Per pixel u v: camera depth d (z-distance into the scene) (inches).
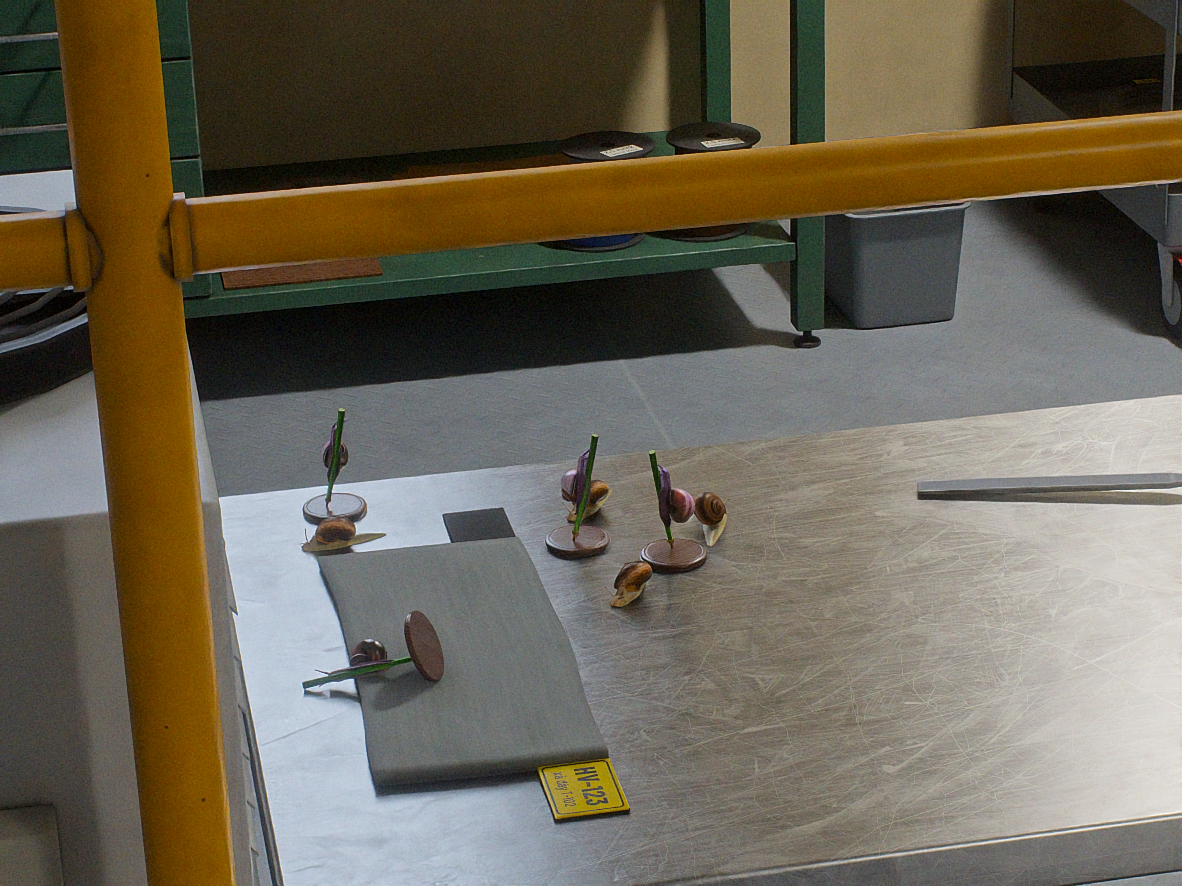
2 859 57.45
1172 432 84.66
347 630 73.48
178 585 51.84
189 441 51.17
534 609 74.27
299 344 181.43
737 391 171.98
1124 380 171.79
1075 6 202.39
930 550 77.66
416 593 75.47
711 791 66.07
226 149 194.05
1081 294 185.66
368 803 66.02
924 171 51.82
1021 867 64.18
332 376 176.18
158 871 54.28
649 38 197.02
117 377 50.15
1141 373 172.75
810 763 67.13
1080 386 171.12
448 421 168.97
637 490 81.92
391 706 69.60
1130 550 77.29
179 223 49.39
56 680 57.69
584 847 63.95
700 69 198.62
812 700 69.99
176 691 52.58
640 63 197.58
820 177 51.49
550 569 77.26
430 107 195.79
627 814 65.22
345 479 161.54
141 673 52.56
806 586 75.84
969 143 52.09
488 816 65.32
